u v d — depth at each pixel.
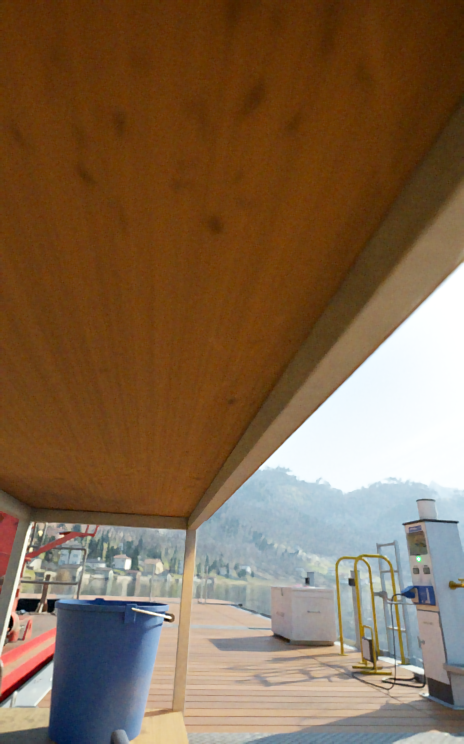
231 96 0.192
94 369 0.452
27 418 0.605
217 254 0.286
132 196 0.245
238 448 0.651
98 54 0.179
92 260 0.296
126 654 1.028
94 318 0.363
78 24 0.169
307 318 0.350
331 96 0.191
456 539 2.922
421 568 2.927
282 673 3.225
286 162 0.221
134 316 0.357
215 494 0.858
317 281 0.307
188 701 2.381
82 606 1.043
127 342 0.398
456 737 1.961
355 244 0.272
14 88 0.193
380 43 0.171
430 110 0.194
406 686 2.976
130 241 0.278
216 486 0.855
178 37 0.172
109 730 0.969
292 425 0.463
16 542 1.376
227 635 5.353
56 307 0.350
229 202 0.246
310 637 4.802
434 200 0.200
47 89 0.193
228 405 0.530
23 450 0.764
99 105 0.198
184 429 0.621
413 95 0.189
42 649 4.433
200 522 1.273
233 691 2.633
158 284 0.317
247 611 9.888
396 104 0.193
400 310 0.264
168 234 0.271
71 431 0.651
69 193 0.245
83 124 0.207
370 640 3.458
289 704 2.403
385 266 0.241
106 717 0.974
